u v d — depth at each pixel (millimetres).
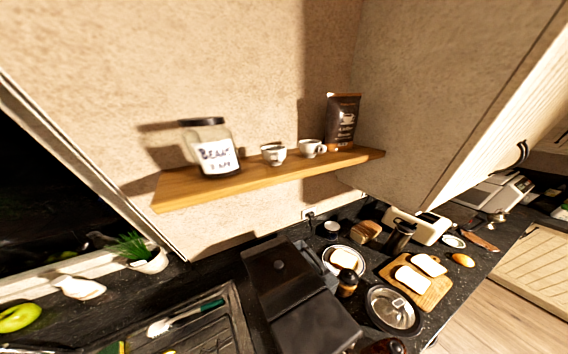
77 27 246
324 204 863
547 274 1089
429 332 550
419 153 426
